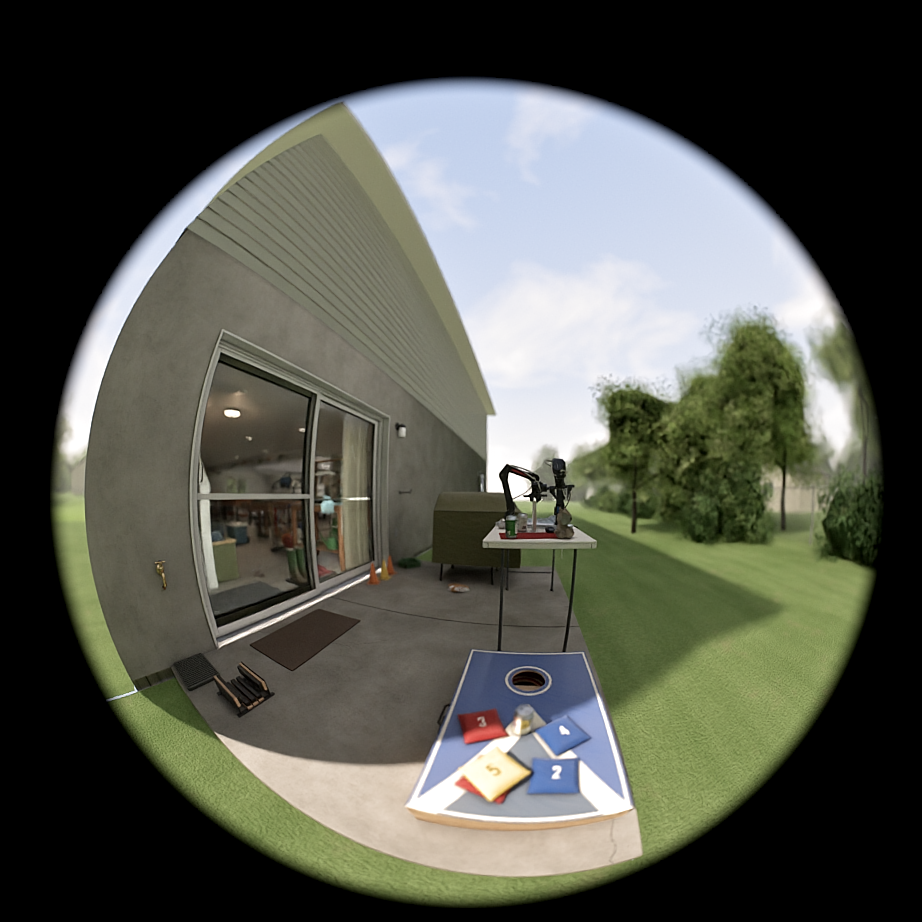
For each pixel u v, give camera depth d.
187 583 0.744
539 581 2.619
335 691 0.861
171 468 0.697
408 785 0.416
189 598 0.733
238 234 0.527
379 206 1.846
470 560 2.575
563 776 0.347
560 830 0.190
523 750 0.499
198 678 0.495
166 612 0.544
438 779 0.387
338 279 1.764
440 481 5.369
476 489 9.582
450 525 2.652
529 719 0.567
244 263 0.736
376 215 1.928
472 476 8.824
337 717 0.693
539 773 0.378
